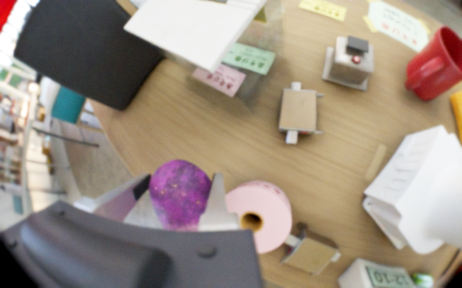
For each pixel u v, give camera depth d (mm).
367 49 162
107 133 299
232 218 58
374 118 180
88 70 199
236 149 218
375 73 201
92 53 193
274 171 194
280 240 126
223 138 229
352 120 189
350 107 196
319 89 218
